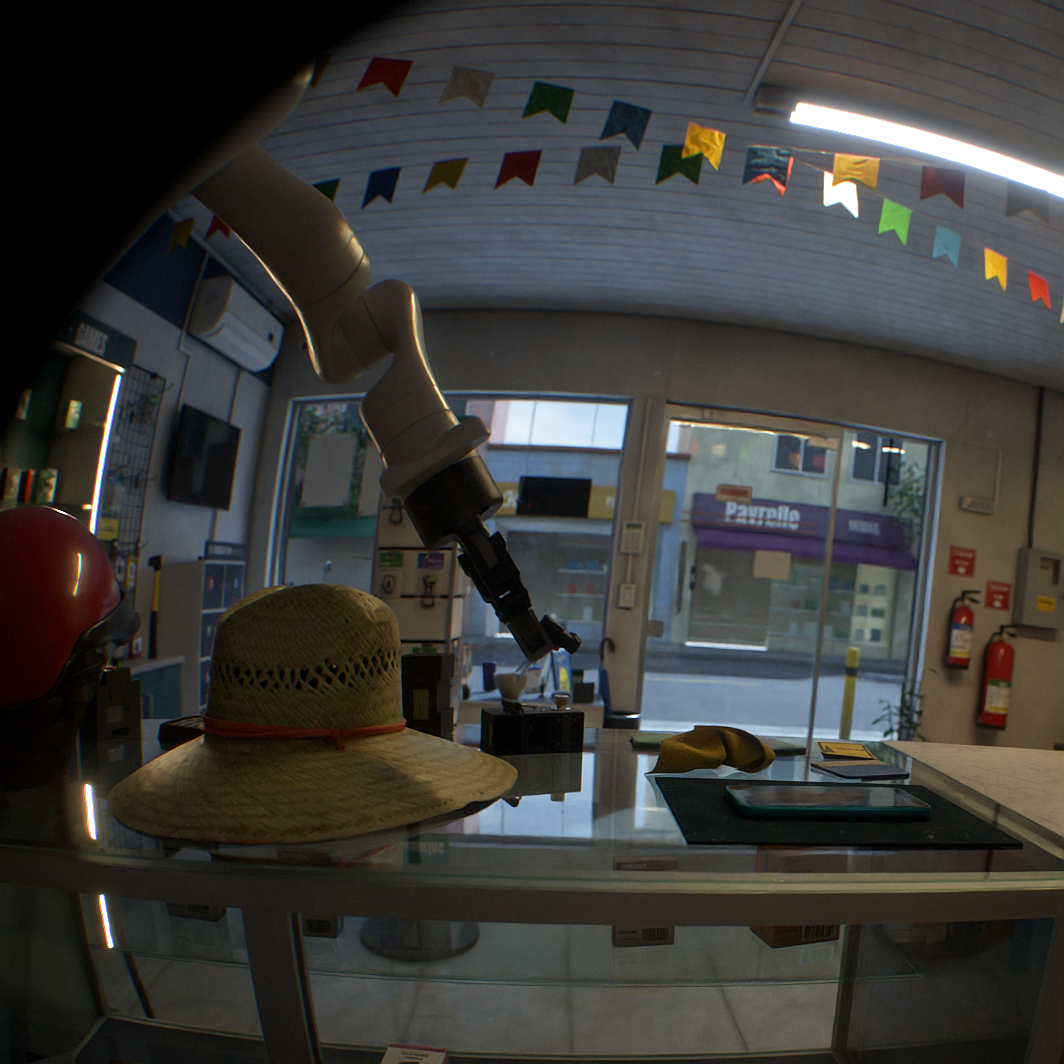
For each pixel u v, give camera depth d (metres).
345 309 0.460
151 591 2.474
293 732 0.525
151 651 2.283
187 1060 0.808
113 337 1.318
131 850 0.405
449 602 2.150
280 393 3.347
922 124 1.803
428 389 0.539
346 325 0.490
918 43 1.383
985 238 2.641
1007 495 4.752
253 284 2.587
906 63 1.491
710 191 2.401
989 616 4.904
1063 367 4.152
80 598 0.456
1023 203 1.881
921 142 1.906
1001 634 4.817
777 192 2.405
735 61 1.516
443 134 1.732
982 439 4.621
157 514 2.391
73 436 1.458
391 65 1.094
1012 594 4.914
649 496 4.171
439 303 3.432
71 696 0.473
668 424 4.166
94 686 0.505
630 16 1.248
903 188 2.300
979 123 1.777
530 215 2.509
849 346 4.259
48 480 1.293
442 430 0.546
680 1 1.199
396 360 0.516
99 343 1.252
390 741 0.603
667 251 2.997
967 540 4.748
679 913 0.500
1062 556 4.804
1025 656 5.037
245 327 2.457
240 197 0.303
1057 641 5.079
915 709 4.940
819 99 1.704
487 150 1.908
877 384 4.363
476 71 1.249
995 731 5.095
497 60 1.360
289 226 0.349
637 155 2.085
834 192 2.002
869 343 4.236
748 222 2.688
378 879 0.446
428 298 3.334
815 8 1.248
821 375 4.261
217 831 0.433
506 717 0.810
